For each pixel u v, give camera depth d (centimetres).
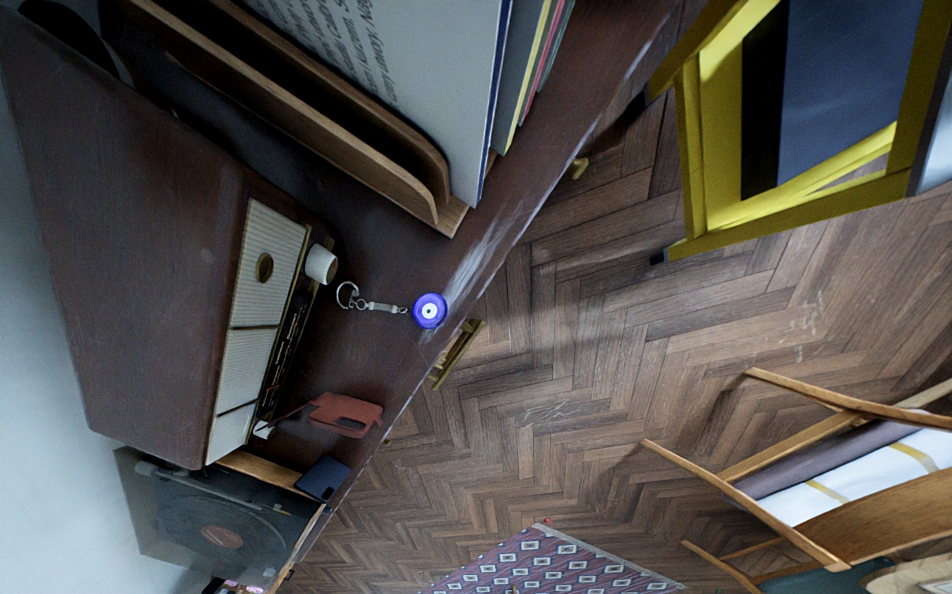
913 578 76.2
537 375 111.6
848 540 62.4
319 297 39.3
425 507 175.1
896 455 73.7
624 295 90.8
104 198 20.9
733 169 59.7
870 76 46.3
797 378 100.9
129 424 36.4
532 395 117.4
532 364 108.9
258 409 45.0
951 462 75.4
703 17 46.4
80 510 60.6
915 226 73.4
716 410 112.2
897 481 80.7
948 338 88.1
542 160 28.3
